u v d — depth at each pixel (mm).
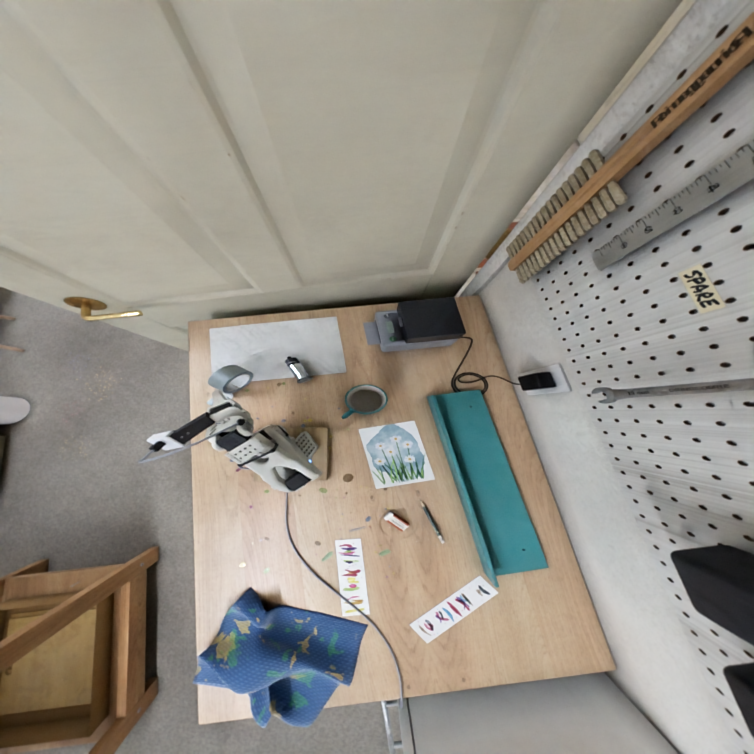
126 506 1327
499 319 598
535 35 237
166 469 1374
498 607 483
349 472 545
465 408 564
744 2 184
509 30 232
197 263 491
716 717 318
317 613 479
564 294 382
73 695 996
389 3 206
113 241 412
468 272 654
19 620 1059
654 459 306
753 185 196
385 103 273
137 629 1097
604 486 409
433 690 451
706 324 238
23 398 1476
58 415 1451
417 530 516
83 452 1398
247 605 467
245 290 615
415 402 585
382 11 210
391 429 568
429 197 404
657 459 302
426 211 432
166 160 300
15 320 1606
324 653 455
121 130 267
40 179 305
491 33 230
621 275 300
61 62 215
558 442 490
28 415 1451
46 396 1479
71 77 225
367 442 561
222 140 287
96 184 319
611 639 460
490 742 407
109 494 1342
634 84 263
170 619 1200
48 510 1322
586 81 274
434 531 516
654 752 378
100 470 1373
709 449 254
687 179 231
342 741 1088
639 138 238
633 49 252
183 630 1189
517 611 481
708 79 192
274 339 625
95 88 232
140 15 195
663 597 353
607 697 451
